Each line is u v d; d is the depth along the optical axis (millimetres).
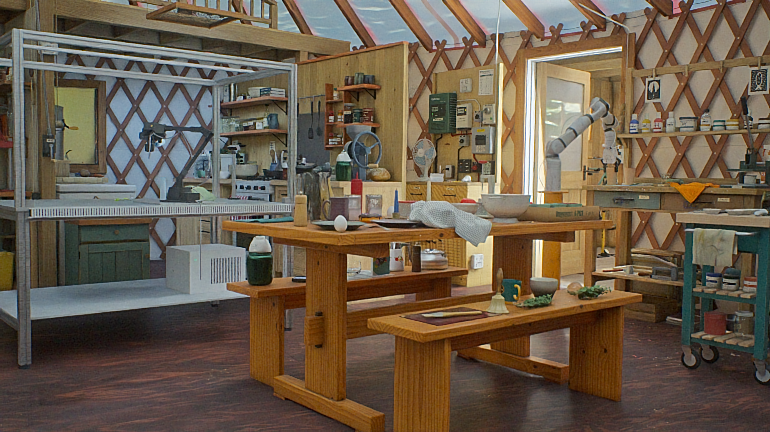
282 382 3024
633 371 3547
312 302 2861
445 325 2389
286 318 4344
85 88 7573
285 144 6803
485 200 3081
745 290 3455
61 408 2872
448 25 6769
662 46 5512
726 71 5079
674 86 5464
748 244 3367
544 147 6614
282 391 3026
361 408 2674
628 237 5295
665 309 4834
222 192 6610
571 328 3220
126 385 3196
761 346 3321
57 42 3447
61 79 7480
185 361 3620
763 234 3302
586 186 4995
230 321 4621
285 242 2977
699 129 4917
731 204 4264
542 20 6318
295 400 2951
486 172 6443
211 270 4297
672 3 5451
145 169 7752
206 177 6805
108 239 5014
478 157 6574
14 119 3347
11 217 3488
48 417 2765
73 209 3500
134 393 3081
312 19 7063
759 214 3294
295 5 6878
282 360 3171
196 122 7791
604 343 3092
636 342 4182
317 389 2850
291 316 4365
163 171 7799
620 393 3064
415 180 6737
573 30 6219
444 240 6375
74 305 3819
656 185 4621
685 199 4479
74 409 2862
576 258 7141
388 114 5651
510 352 3537
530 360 3428
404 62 5500
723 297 3459
